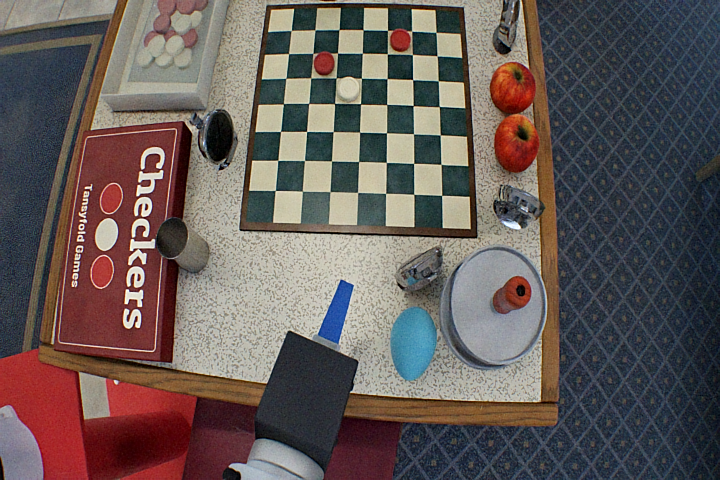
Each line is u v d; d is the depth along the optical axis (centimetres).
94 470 75.2
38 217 145.7
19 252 142.8
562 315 129.6
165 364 57.6
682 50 150.8
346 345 57.3
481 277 52.6
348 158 62.7
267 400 31.9
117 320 55.5
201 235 61.7
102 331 55.3
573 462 119.0
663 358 124.2
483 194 61.2
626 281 130.8
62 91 158.3
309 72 66.3
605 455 118.7
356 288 59.0
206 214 62.4
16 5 174.0
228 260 60.6
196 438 80.5
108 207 59.4
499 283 52.3
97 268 57.4
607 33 153.1
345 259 60.0
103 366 57.7
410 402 55.3
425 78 65.2
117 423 90.3
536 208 53.8
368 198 61.2
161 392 128.0
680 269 130.5
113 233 58.5
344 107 64.6
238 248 61.0
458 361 56.2
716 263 130.1
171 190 59.5
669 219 134.8
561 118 145.0
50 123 155.1
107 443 81.6
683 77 147.8
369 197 61.2
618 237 134.3
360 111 64.4
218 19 67.4
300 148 63.4
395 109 64.2
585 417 121.9
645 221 135.1
